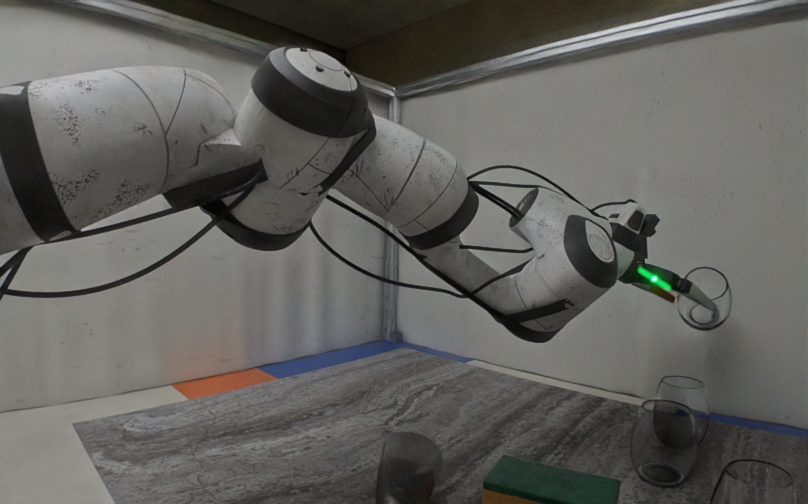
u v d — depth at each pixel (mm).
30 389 720
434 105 1303
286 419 771
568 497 468
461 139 1232
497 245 1142
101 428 675
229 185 392
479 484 578
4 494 445
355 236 1294
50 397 739
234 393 882
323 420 774
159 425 710
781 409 725
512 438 717
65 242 774
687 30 844
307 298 1183
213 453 632
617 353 936
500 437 721
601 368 960
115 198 303
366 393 912
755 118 772
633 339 921
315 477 585
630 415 802
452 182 501
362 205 518
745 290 777
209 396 858
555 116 1051
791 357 721
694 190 848
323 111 369
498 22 1745
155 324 893
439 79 1254
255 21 1971
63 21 756
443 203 498
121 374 842
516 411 830
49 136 254
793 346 720
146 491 516
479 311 1183
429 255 558
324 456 645
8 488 461
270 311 1104
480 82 1200
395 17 1984
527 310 582
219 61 997
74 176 266
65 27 760
